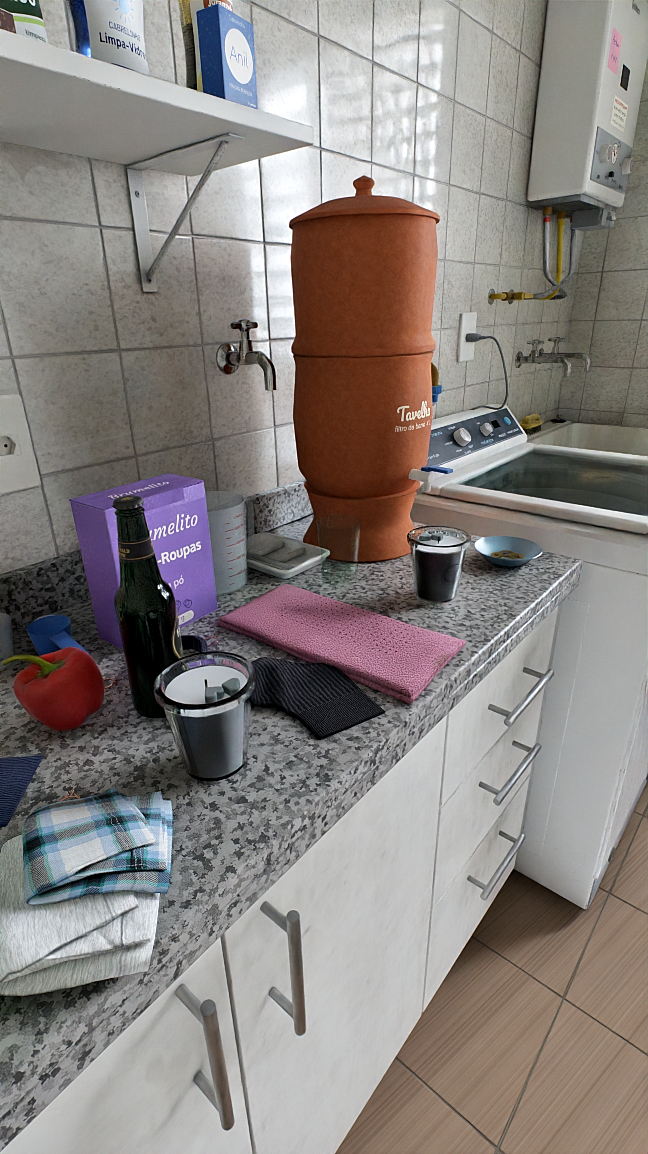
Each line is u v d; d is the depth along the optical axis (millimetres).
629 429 2032
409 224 785
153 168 794
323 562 986
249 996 551
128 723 604
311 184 1023
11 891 396
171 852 438
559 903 1352
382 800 666
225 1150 594
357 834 639
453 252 1414
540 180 1571
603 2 1367
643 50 1565
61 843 422
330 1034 729
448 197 1343
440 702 656
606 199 1644
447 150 1293
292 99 947
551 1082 1039
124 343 836
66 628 720
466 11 1220
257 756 553
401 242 785
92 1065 408
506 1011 1146
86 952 362
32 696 557
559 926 1301
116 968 363
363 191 835
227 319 961
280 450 1135
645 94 1759
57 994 362
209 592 813
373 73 1067
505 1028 1119
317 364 867
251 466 1087
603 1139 965
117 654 729
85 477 843
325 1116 791
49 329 754
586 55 1420
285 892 552
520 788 1155
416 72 1153
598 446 2111
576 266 2009
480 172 1414
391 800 686
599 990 1177
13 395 734
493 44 1322
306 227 808
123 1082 439
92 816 454
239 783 522
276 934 559
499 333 1705
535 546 976
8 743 579
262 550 1007
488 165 1433
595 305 2031
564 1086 1033
